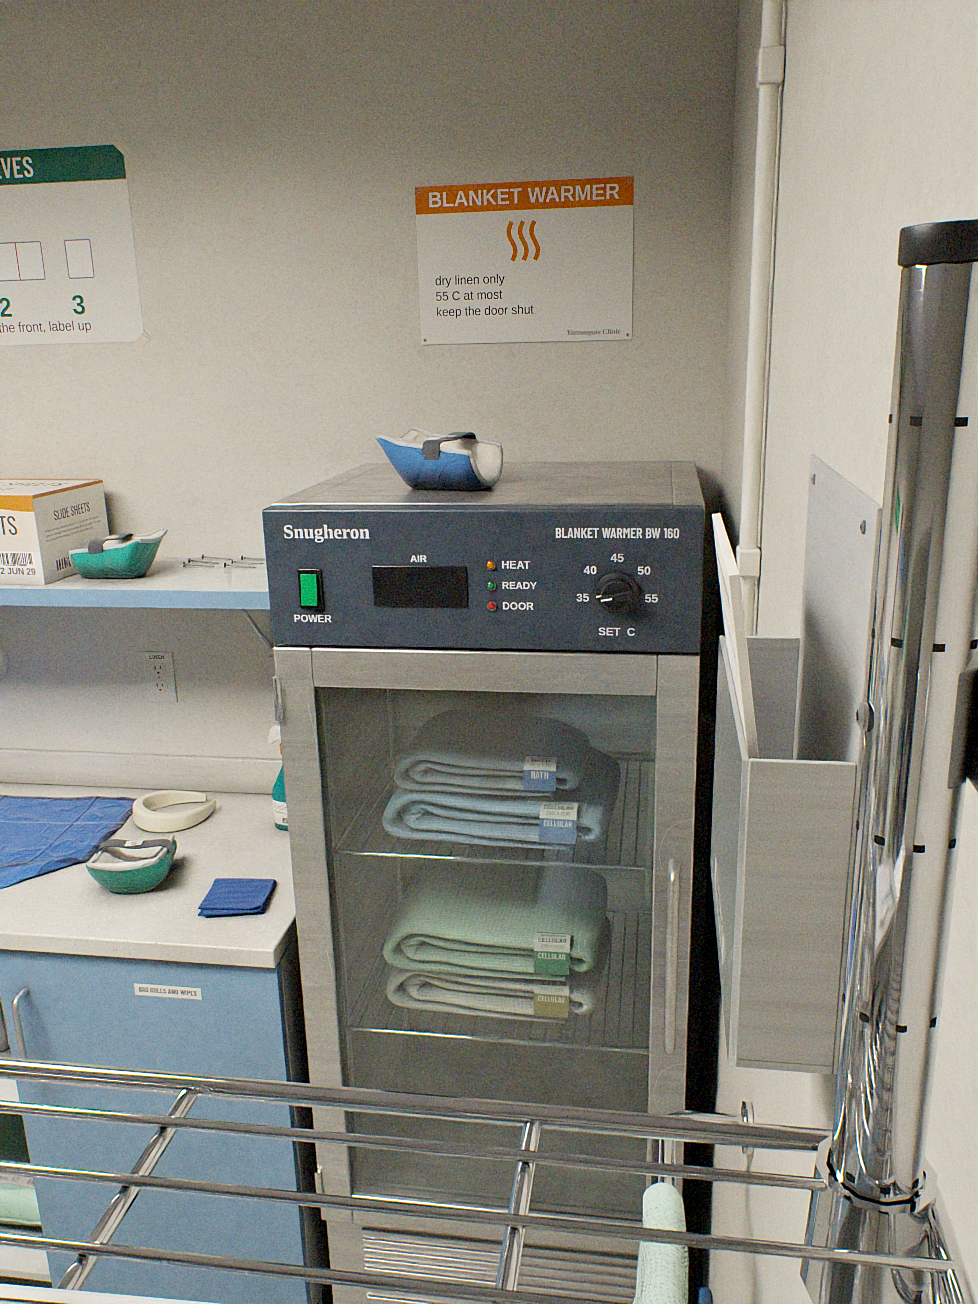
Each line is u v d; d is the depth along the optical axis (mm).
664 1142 1122
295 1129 322
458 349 2028
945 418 231
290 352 2080
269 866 2020
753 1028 637
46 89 2013
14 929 1823
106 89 1995
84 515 2112
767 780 592
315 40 1915
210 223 2035
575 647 1539
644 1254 994
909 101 506
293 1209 1901
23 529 1978
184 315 2093
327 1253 2071
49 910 1882
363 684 1608
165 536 2231
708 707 2150
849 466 646
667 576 1489
